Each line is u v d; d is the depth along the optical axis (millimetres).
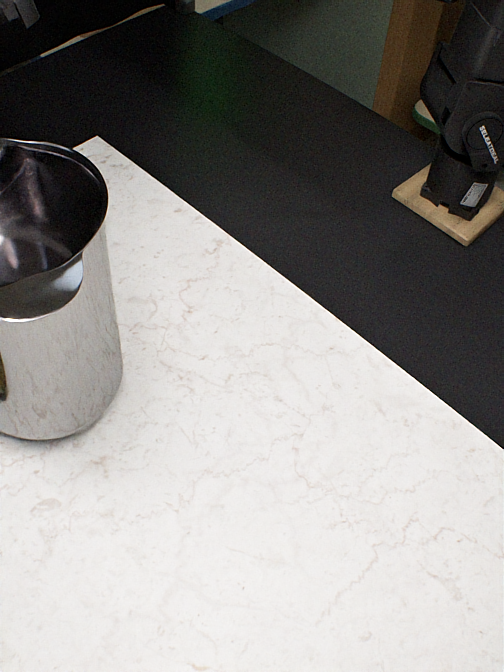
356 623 428
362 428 514
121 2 821
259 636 421
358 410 523
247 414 516
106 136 699
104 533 455
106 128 707
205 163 680
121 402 516
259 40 1765
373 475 491
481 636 425
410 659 415
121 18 837
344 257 615
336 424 515
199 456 493
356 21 1522
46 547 446
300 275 600
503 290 604
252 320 567
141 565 444
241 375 536
